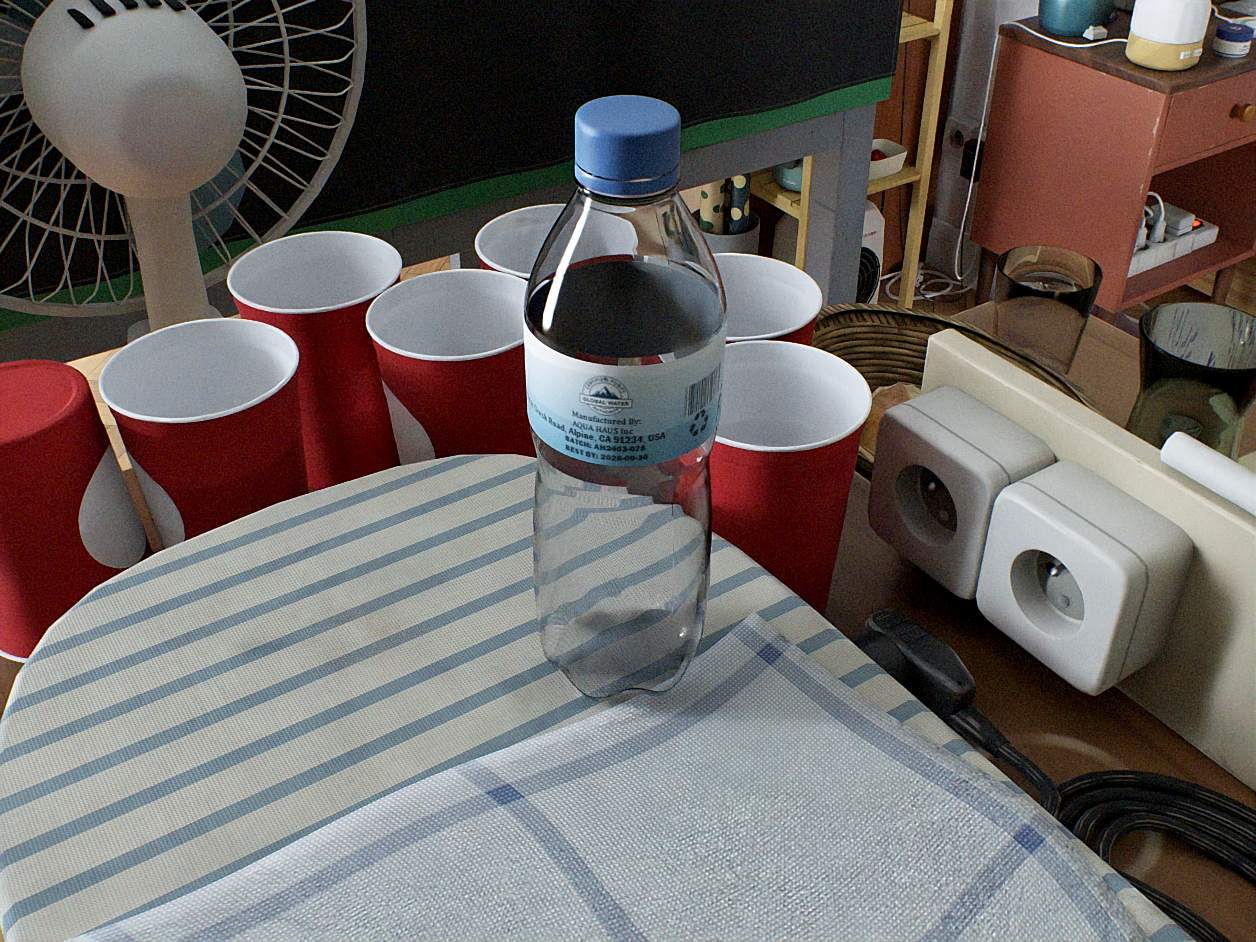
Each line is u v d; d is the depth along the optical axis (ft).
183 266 2.797
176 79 2.361
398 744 1.446
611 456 1.253
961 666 1.790
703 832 1.345
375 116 3.740
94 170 2.438
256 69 3.496
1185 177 8.076
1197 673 1.761
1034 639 1.820
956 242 8.726
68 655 1.561
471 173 4.034
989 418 1.908
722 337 1.247
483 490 1.825
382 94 3.721
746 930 1.250
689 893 1.285
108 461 1.910
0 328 3.490
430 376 1.961
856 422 1.903
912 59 8.000
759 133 4.666
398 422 2.075
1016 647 1.977
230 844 1.336
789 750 1.434
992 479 1.799
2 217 3.332
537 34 3.898
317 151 3.703
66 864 1.315
